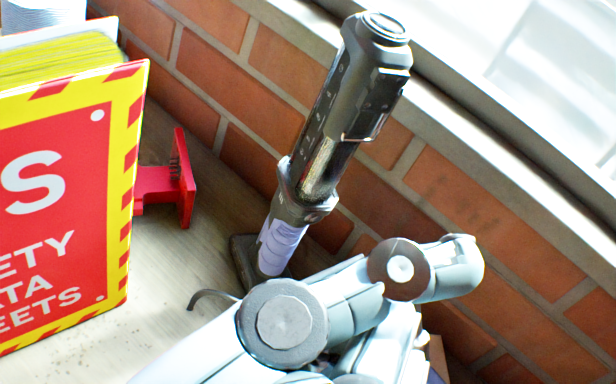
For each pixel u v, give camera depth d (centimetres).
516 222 46.2
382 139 51.4
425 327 60.6
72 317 43.9
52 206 31.0
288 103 57.3
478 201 47.9
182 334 49.2
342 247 63.4
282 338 11.4
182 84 67.3
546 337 50.0
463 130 45.5
